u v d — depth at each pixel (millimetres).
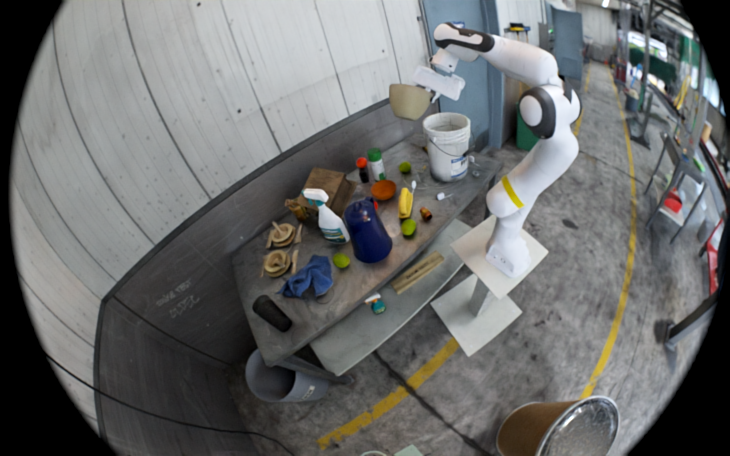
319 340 1178
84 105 294
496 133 2553
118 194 540
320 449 762
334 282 794
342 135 1196
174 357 840
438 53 712
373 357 1265
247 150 910
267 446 749
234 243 1026
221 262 1007
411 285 1341
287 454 714
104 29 224
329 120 1111
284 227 1047
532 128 411
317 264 835
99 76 309
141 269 688
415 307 1227
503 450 477
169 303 838
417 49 1247
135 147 552
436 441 721
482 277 797
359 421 919
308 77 945
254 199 1021
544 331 1026
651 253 865
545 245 1502
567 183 1886
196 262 908
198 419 577
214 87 704
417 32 1187
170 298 838
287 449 745
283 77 874
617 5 2862
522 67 404
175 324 885
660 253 785
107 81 350
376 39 1057
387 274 773
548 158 432
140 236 661
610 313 829
